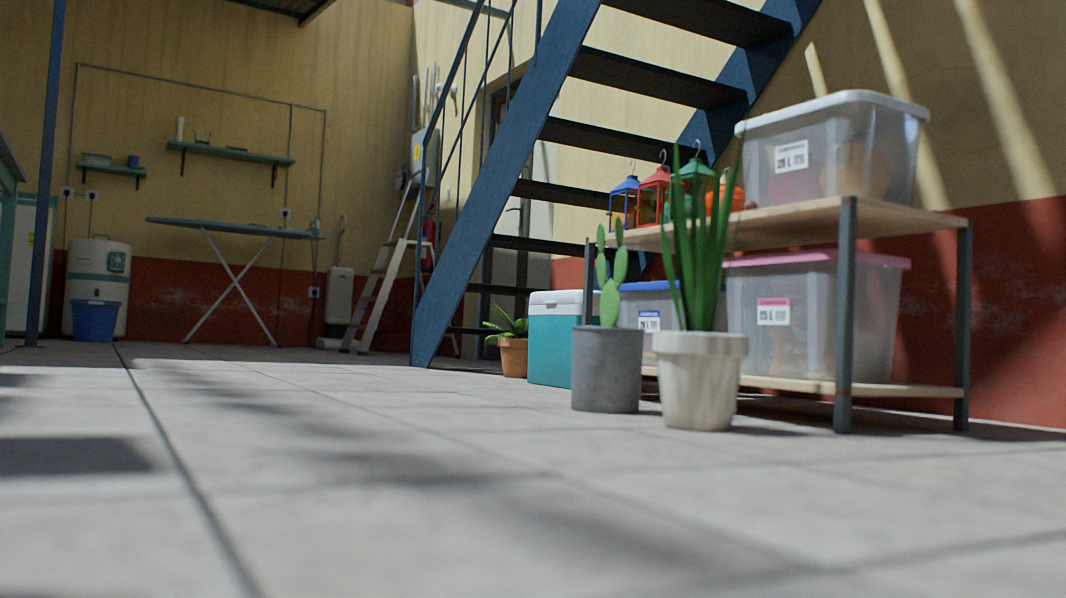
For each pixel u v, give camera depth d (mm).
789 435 1530
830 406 2423
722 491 889
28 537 569
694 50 3405
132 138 5620
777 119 1869
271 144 6105
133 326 5595
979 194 2247
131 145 5616
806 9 2824
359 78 6472
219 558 541
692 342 1497
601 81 2966
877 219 1772
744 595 517
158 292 5681
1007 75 2201
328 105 6337
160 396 1661
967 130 2293
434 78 6073
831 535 704
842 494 909
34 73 5330
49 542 559
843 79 2697
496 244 3377
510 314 5061
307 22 6038
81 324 4778
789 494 891
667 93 3067
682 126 3440
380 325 6513
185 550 556
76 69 5443
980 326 2216
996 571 613
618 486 888
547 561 574
